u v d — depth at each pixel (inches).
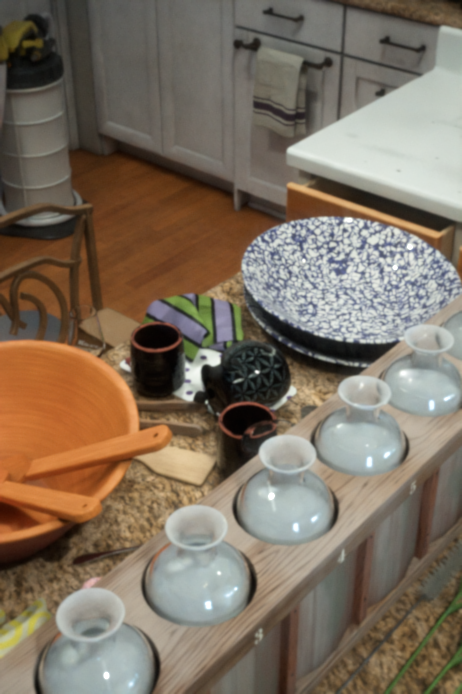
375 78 127.48
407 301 65.18
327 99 133.83
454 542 49.35
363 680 42.89
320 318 64.14
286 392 56.87
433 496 45.71
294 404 58.21
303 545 38.66
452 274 64.04
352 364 58.59
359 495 40.88
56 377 52.87
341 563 40.42
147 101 158.90
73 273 75.97
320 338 62.99
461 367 47.94
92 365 51.85
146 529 50.16
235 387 55.39
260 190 149.18
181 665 34.20
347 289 66.95
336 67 130.63
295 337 62.69
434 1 121.40
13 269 72.32
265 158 146.15
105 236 149.20
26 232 148.87
